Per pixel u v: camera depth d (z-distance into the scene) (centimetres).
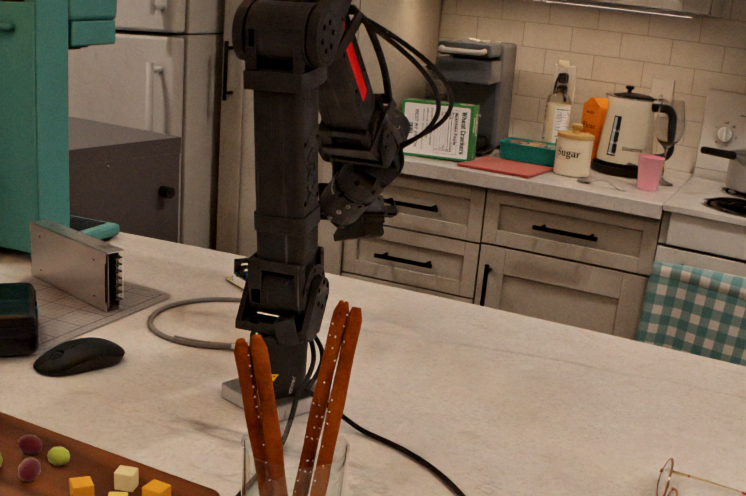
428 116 257.8
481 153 270.5
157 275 146.3
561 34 284.3
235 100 275.8
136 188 228.9
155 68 258.7
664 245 234.7
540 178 246.2
